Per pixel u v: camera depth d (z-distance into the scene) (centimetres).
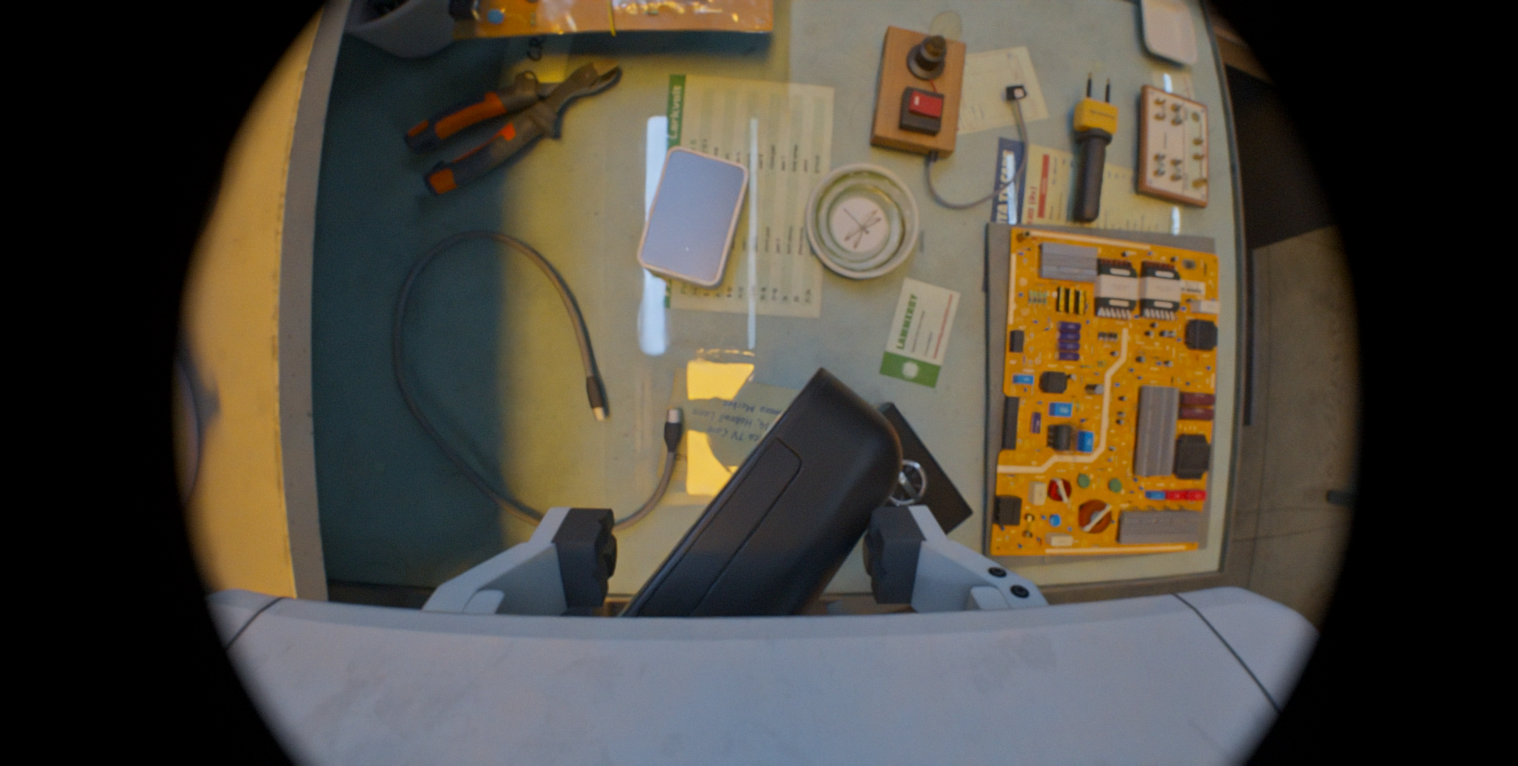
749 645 7.2
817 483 11.7
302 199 18.9
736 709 6.2
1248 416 132.2
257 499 18.5
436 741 5.5
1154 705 6.1
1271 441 133.4
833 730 6.0
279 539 18.6
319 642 6.6
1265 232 97.7
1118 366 45.6
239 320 18.1
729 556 11.1
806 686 6.6
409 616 7.4
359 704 5.8
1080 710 6.1
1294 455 134.2
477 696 6.1
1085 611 7.9
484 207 43.9
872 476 12.1
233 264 17.9
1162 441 45.2
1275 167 82.3
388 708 5.8
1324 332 132.8
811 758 5.6
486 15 35.1
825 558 11.6
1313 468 135.0
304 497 19.7
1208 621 7.4
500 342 44.6
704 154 41.4
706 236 41.7
